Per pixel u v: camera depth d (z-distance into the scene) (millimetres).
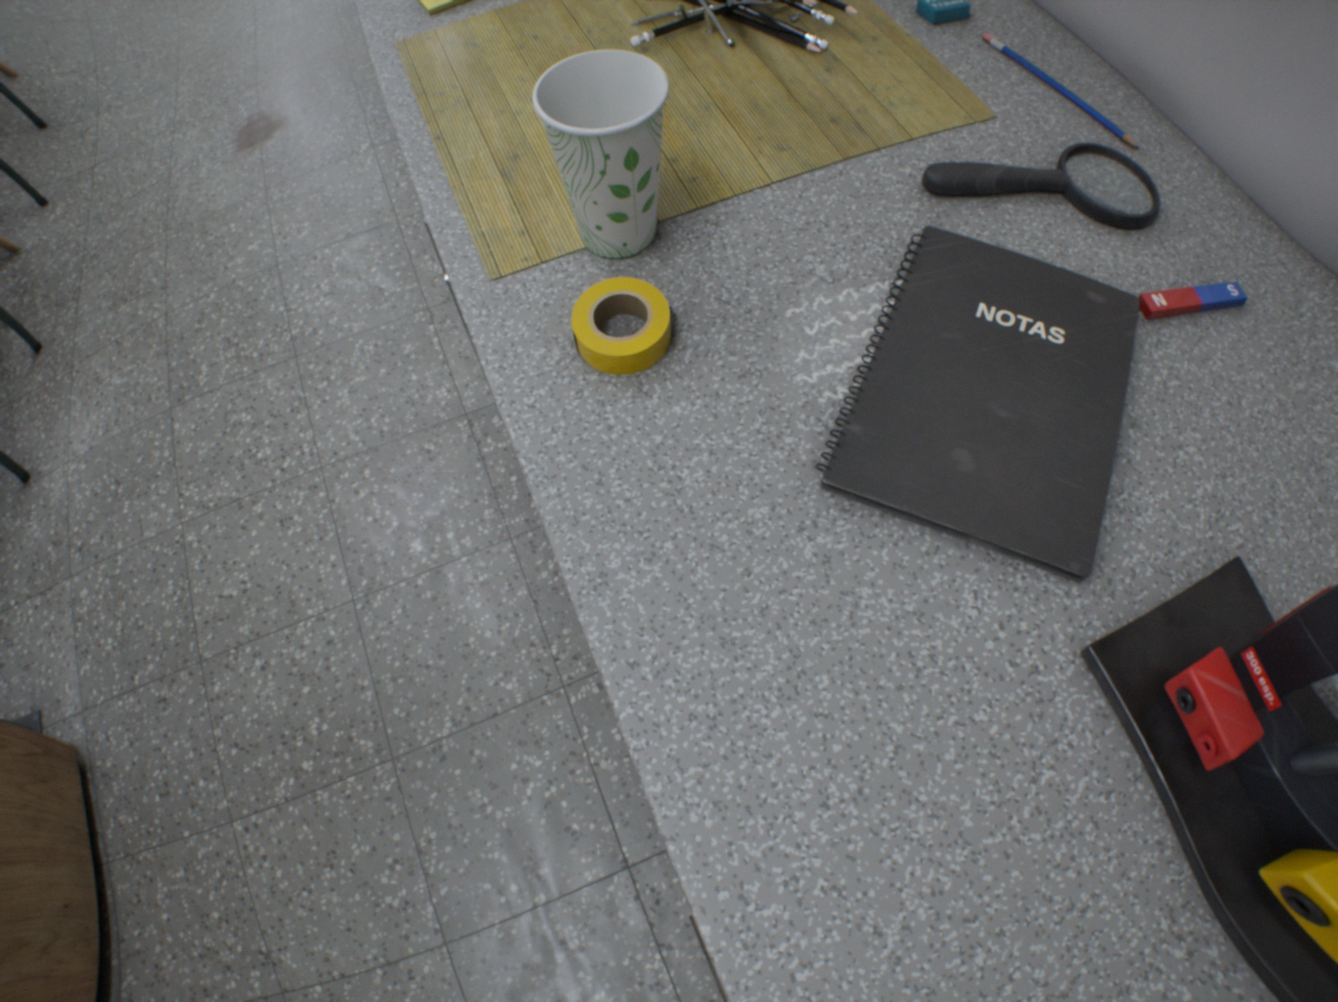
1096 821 366
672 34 654
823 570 432
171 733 1328
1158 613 398
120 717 1342
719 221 552
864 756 387
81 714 1345
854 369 490
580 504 458
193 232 1901
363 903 1196
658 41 650
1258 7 511
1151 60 589
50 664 1392
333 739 1315
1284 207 533
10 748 1108
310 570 1457
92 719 1340
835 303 514
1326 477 439
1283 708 339
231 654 1391
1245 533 427
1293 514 430
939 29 651
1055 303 491
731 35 649
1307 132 505
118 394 1679
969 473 440
